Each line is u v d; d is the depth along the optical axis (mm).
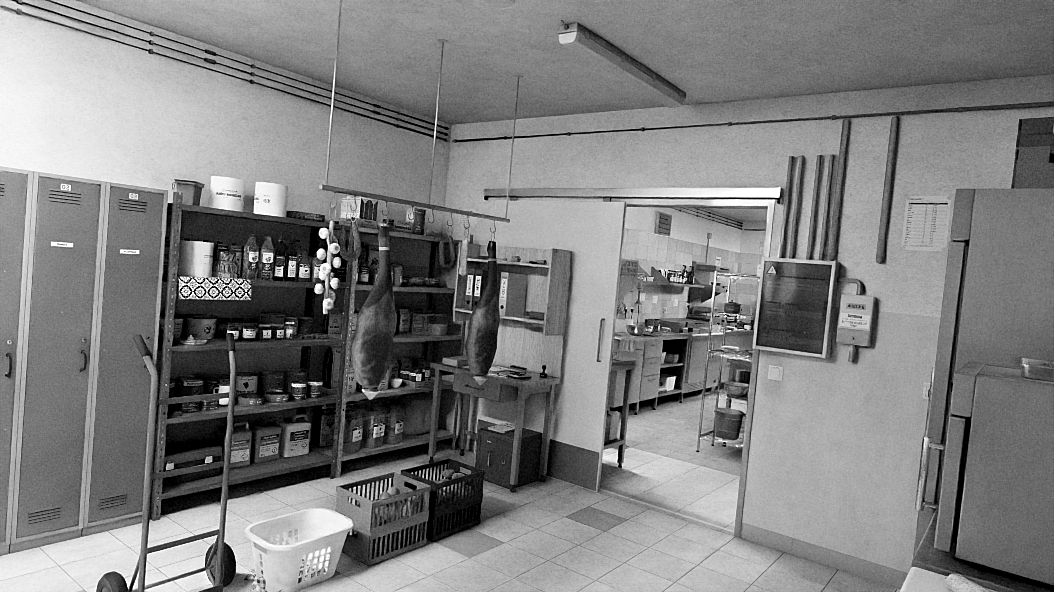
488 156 5489
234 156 4244
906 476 3606
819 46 3179
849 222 3811
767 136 4106
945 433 2367
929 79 3502
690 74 3781
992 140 3411
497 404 5297
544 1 2944
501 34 3411
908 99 3646
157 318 3529
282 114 4481
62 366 3201
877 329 3710
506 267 5197
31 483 3145
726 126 4266
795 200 3955
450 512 3750
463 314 5281
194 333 3969
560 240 4967
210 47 4059
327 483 4447
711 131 4327
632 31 3205
